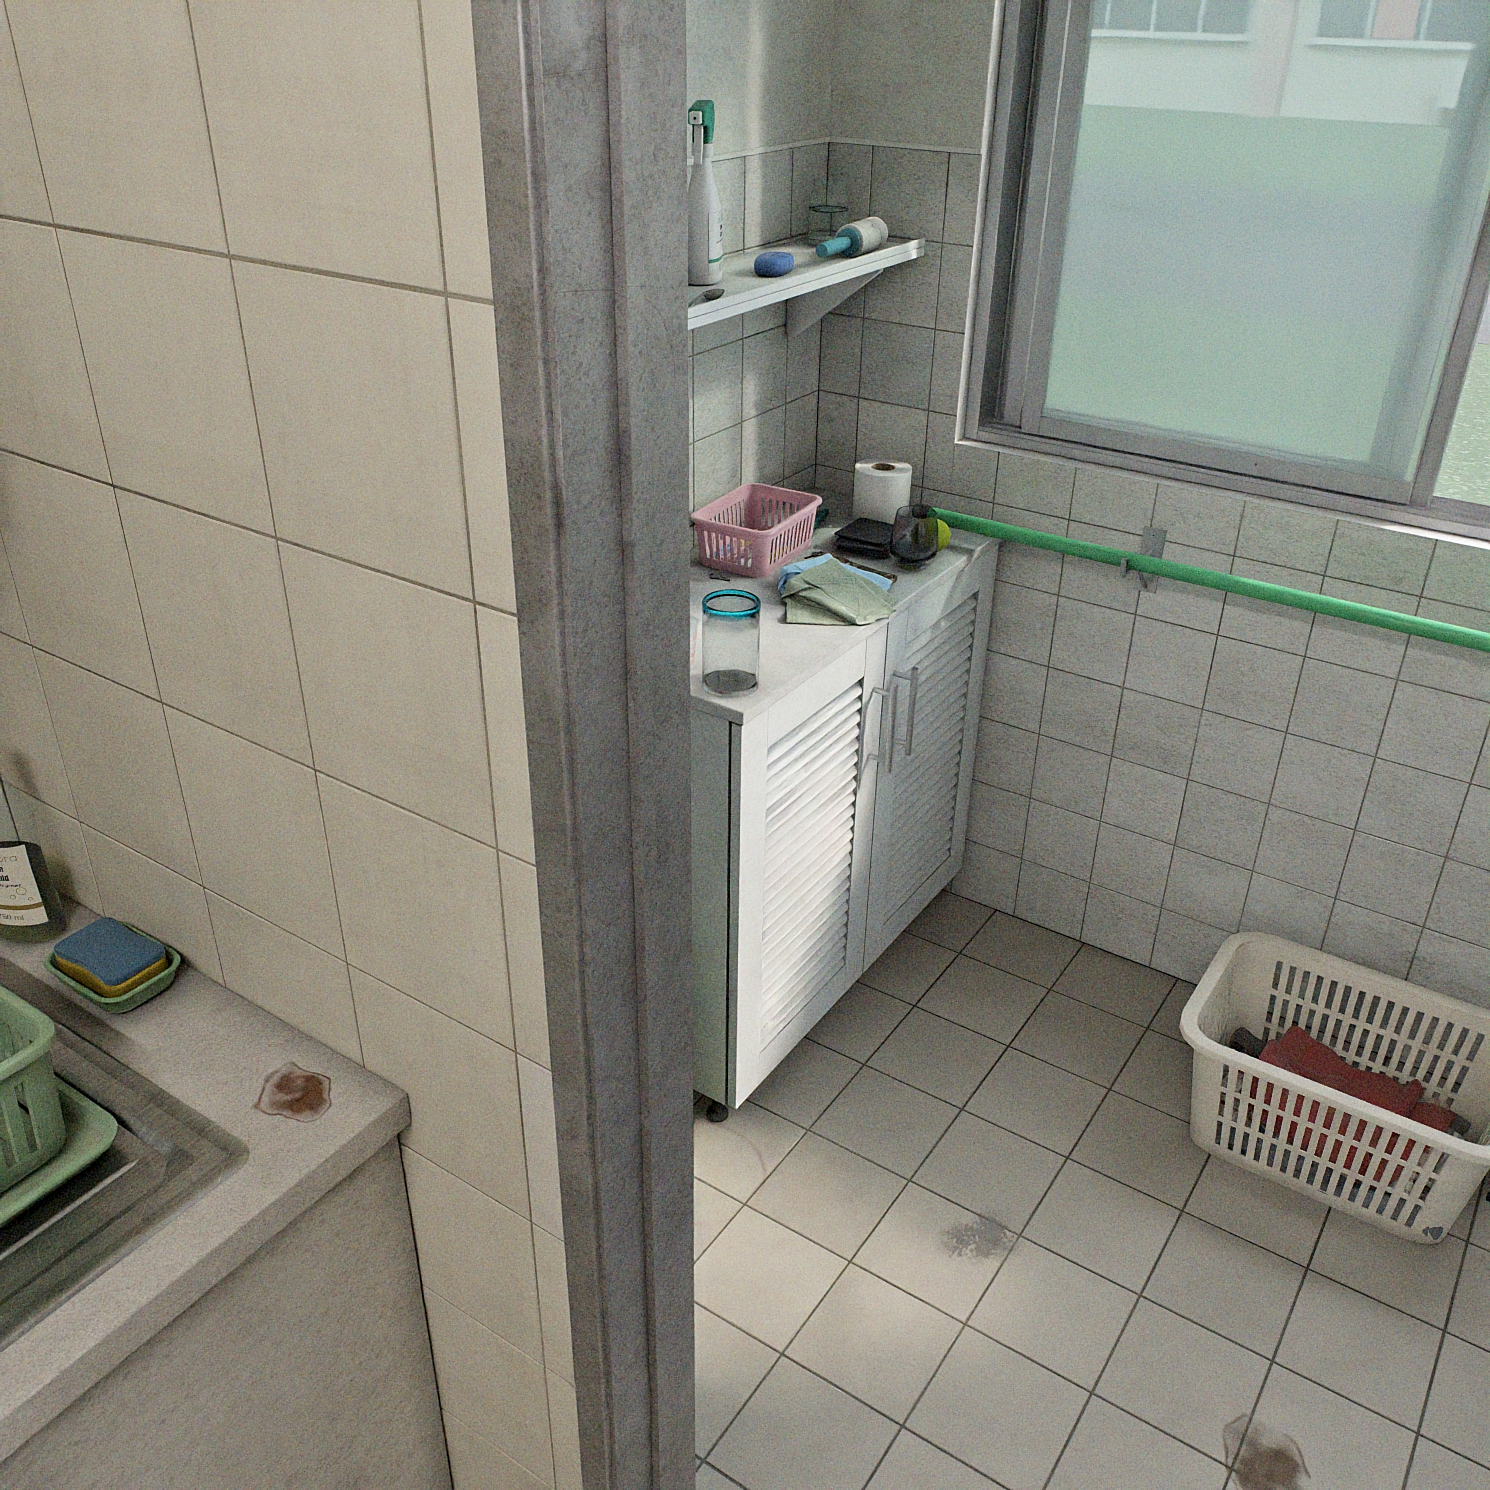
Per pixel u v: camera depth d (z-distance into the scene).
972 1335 2.030
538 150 0.726
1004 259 2.433
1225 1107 2.269
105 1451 1.078
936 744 2.601
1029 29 2.255
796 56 2.291
